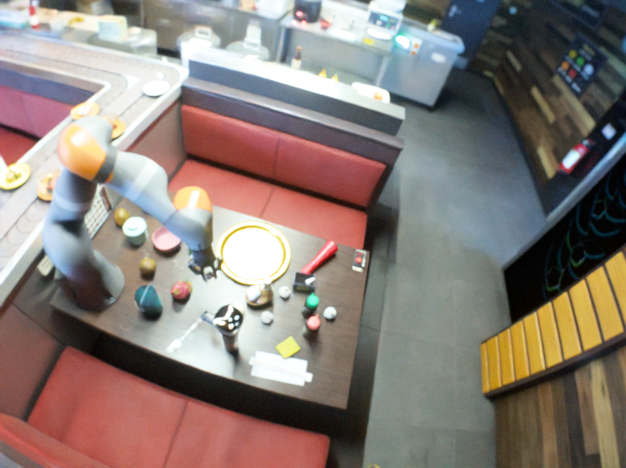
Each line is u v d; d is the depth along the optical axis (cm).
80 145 72.8
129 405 116.0
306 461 120.3
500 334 208.7
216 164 224.9
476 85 581.2
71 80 158.1
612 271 134.0
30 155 119.3
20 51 169.6
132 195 86.4
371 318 224.9
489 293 263.3
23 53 170.0
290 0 370.5
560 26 404.0
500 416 185.7
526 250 245.2
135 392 120.6
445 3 536.8
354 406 181.1
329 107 186.6
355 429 171.5
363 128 188.9
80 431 101.4
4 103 168.8
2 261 87.2
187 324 123.8
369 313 227.2
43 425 96.5
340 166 199.1
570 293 158.9
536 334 174.0
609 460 98.7
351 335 138.8
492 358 206.9
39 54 171.6
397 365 205.1
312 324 123.3
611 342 121.0
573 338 144.6
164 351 113.9
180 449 110.8
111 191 144.8
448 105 484.4
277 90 184.1
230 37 354.4
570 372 146.5
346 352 132.9
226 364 117.5
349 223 218.8
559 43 401.6
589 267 174.0
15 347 92.0
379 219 290.5
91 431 103.1
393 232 284.2
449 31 570.3
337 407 116.6
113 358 162.1
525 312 221.5
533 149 422.0
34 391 103.6
